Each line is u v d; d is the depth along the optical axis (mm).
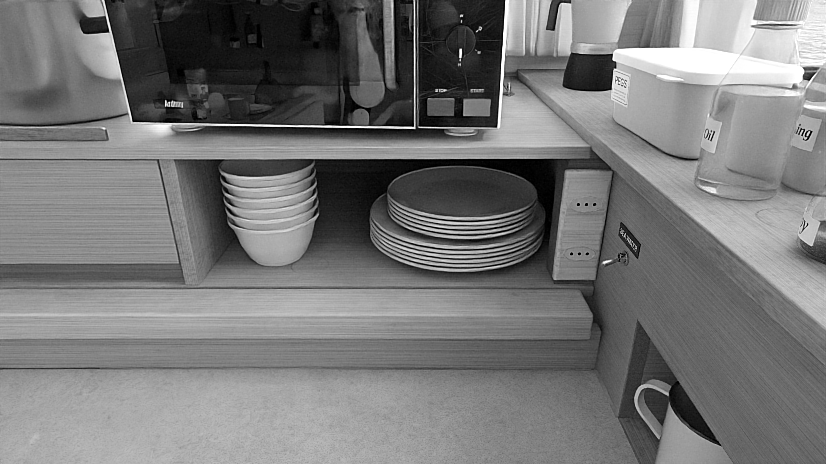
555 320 623
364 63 585
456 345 664
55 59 669
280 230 682
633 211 557
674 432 492
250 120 623
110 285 688
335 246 786
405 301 648
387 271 716
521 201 740
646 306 526
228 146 604
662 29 904
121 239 659
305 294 664
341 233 827
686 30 836
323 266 730
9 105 679
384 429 586
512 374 668
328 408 616
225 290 674
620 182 593
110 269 699
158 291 673
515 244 687
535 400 626
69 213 646
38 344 671
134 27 591
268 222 673
